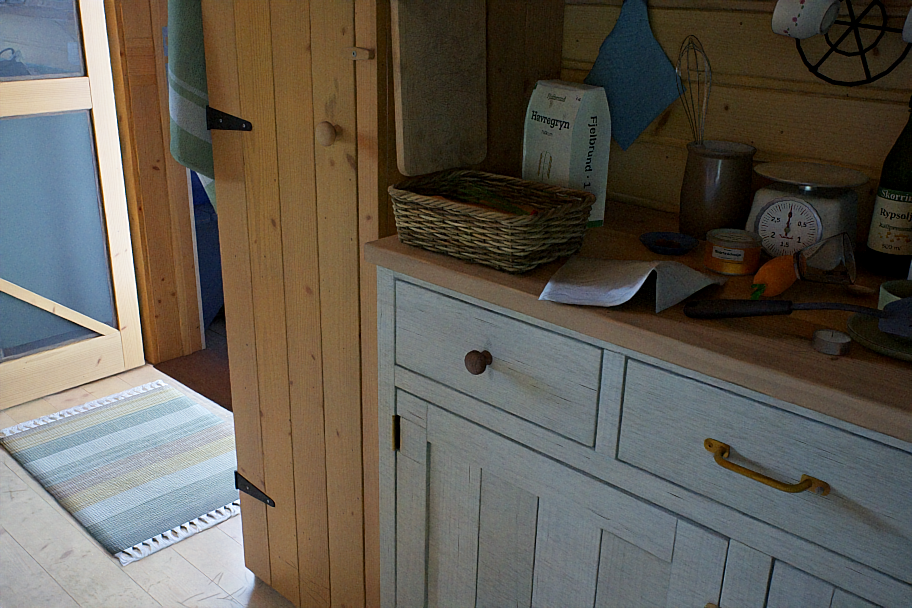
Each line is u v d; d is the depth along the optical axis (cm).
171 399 270.4
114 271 274.5
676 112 143.0
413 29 122.6
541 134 136.4
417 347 127.4
